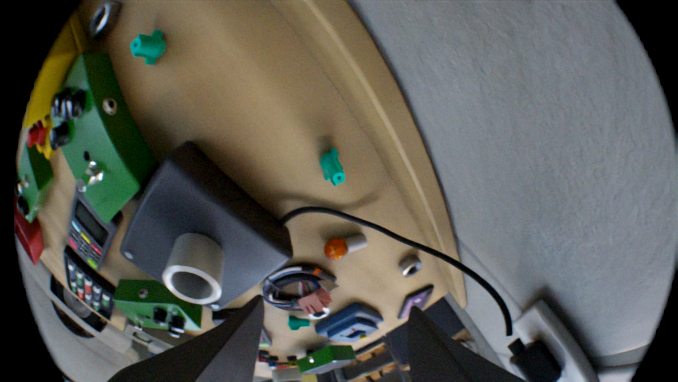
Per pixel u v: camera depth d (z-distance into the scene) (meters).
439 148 0.110
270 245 0.142
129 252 0.098
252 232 0.131
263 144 0.140
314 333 0.329
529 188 0.057
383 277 0.287
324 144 0.156
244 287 0.156
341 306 0.297
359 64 0.079
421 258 0.295
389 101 0.093
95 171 0.061
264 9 0.088
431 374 0.052
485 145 0.069
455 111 0.073
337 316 0.297
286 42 0.107
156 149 0.108
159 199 0.094
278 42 0.105
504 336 0.214
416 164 0.119
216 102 0.112
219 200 0.113
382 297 0.323
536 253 0.070
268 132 0.137
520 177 0.059
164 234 0.106
